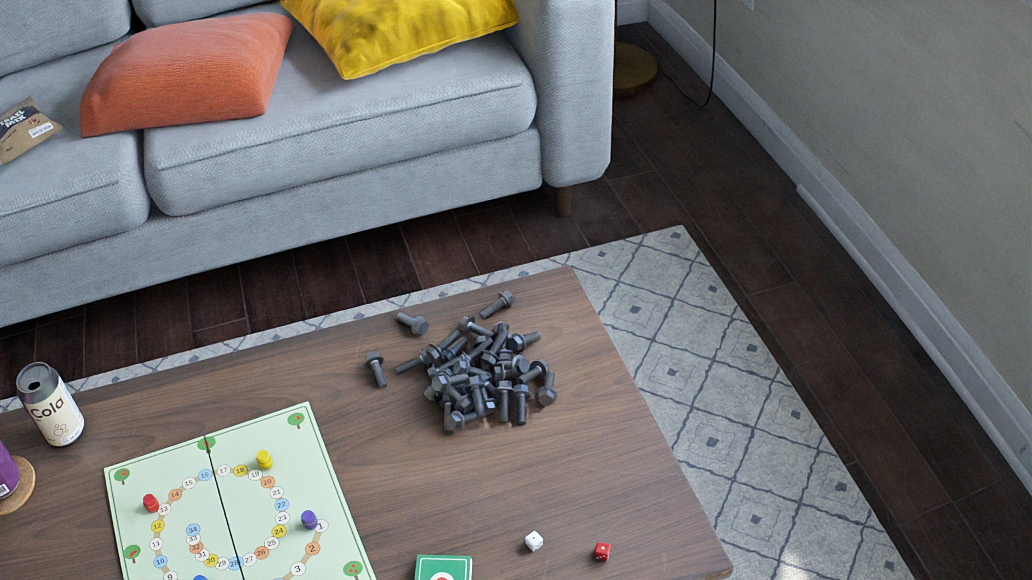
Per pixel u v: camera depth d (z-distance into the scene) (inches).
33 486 45.37
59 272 69.03
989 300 63.16
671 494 44.05
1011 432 62.69
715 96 97.86
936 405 67.42
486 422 47.71
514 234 83.45
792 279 77.89
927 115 65.03
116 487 45.30
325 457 46.38
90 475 46.02
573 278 54.75
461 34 70.75
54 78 75.85
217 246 72.64
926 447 64.75
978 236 62.77
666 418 68.13
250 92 66.05
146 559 42.26
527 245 82.35
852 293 76.37
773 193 86.02
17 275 67.75
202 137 66.94
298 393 49.58
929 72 63.25
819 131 81.05
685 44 101.77
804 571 58.35
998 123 57.33
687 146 91.63
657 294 77.10
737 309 75.46
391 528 43.49
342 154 69.31
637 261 79.98
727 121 94.50
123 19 77.27
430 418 48.05
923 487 62.32
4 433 48.11
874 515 60.87
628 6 107.87
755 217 83.70
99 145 67.40
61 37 75.35
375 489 45.09
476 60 72.15
